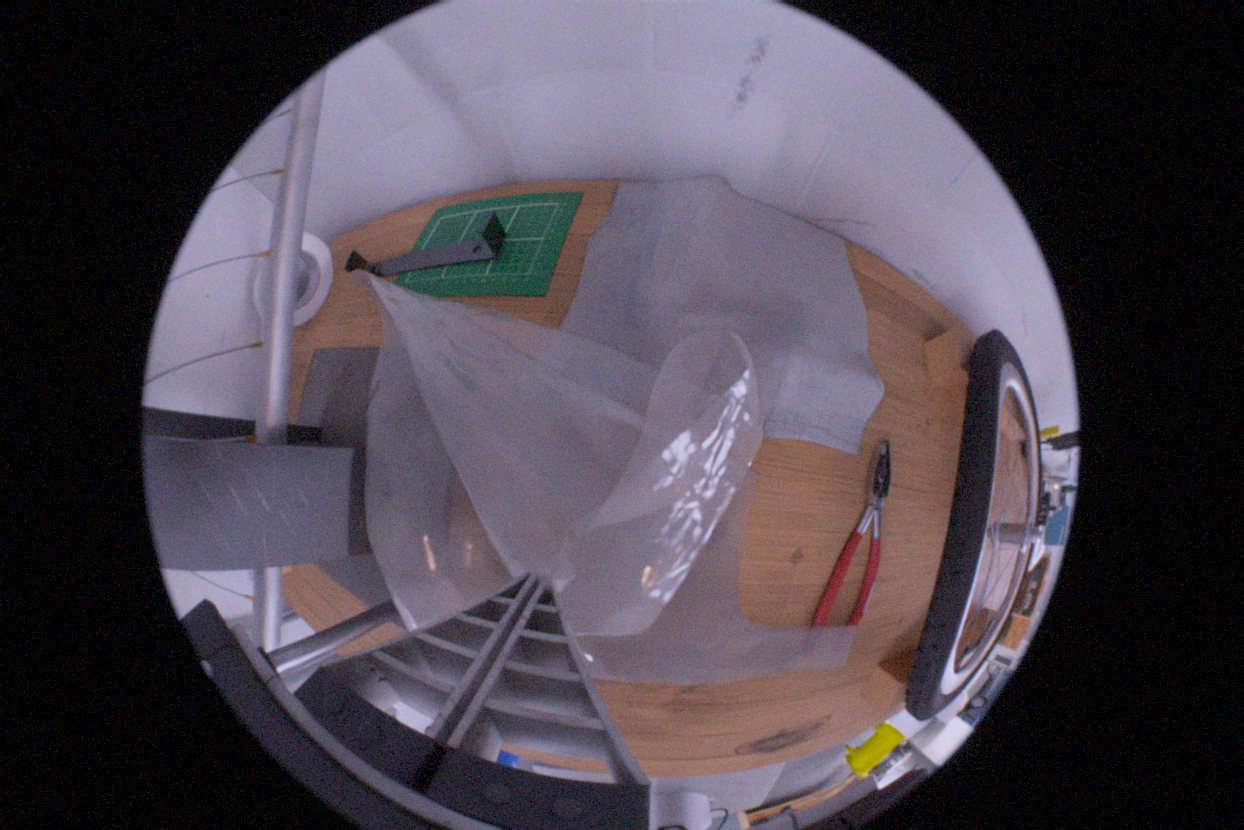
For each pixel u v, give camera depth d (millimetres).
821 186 160
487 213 221
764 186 193
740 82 82
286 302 95
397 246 231
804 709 147
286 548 91
